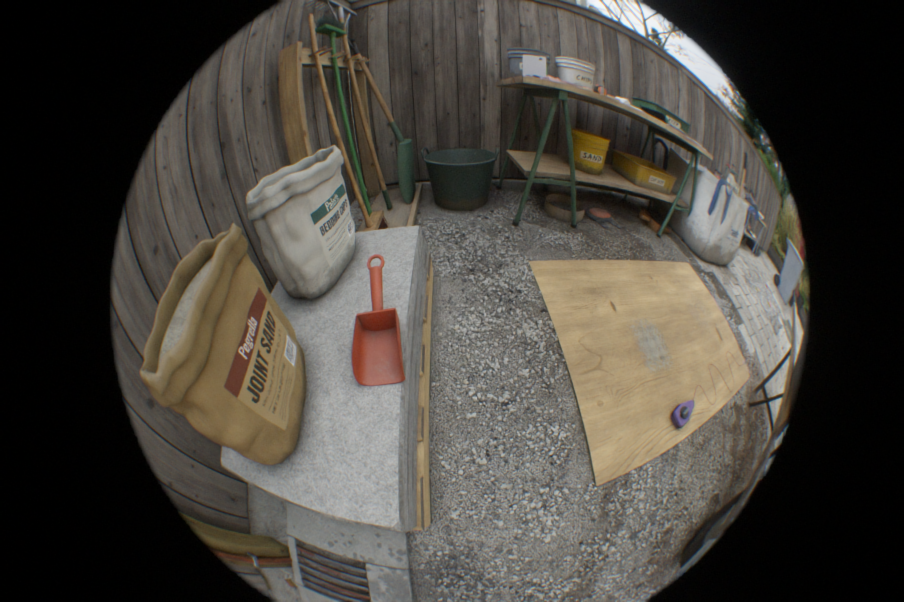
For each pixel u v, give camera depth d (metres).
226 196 0.424
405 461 0.369
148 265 0.147
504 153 1.550
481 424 0.626
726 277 1.041
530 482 0.502
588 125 1.320
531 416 0.635
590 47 0.781
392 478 0.327
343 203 0.602
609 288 0.951
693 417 0.507
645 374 0.667
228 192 0.428
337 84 0.686
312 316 0.566
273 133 0.563
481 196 1.370
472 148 1.431
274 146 0.598
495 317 0.873
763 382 0.353
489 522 0.428
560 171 1.130
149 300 0.158
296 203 0.424
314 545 0.306
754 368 0.512
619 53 0.730
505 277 1.001
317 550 0.309
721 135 0.829
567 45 0.823
